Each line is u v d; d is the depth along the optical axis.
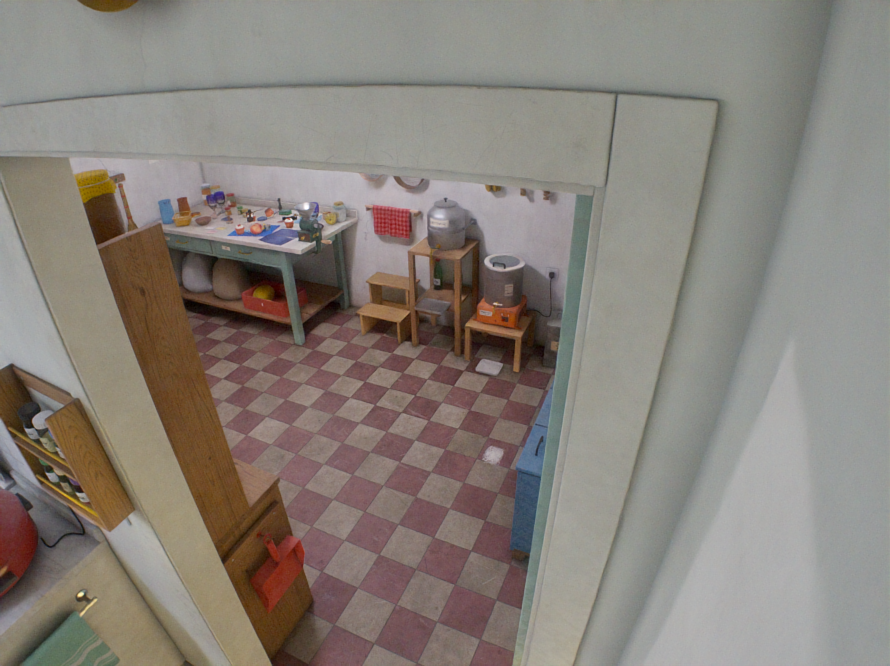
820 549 0.163
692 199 0.339
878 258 0.166
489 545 2.445
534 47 0.341
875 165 0.179
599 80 0.334
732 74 0.299
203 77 0.468
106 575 1.458
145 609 1.625
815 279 0.234
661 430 0.447
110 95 0.525
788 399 0.241
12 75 0.593
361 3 0.373
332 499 2.710
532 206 3.480
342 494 2.739
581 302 0.419
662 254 0.367
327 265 4.515
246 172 4.388
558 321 3.620
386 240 4.122
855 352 0.172
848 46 0.225
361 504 2.678
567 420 0.483
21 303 0.899
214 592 1.391
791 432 0.225
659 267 0.372
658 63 0.314
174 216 4.096
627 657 0.574
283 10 0.401
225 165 4.451
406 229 3.883
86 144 0.579
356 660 1.964
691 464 0.451
